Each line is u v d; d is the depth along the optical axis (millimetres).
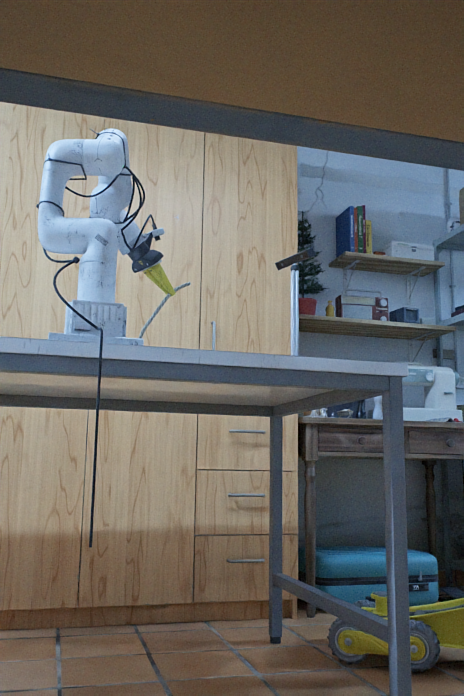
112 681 1691
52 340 1276
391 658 1386
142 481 2353
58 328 2368
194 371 1353
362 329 3153
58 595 2217
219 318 2533
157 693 1606
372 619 1477
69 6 168
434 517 3156
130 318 2442
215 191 2619
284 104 212
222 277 2565
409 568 2651
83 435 2327
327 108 214
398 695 1355
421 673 1801
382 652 1822
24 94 212
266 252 2632
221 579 2367
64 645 2025
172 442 2405
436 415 2946
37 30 178
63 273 2406
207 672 1779
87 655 1921
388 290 3400
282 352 2577
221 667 1826
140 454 2367
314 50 184
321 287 3094
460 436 2747
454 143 239
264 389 1762
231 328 2539
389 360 3333
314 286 3054
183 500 2379
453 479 3313
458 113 215
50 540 2240
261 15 170
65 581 2230
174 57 188
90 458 2320
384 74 195
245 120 226
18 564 2201
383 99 208
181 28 176
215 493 2414
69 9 169
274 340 2577
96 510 2296
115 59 190
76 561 2250
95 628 2246
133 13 170
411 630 1814
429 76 196
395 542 1411
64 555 2243
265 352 2558
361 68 192
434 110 214
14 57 190
